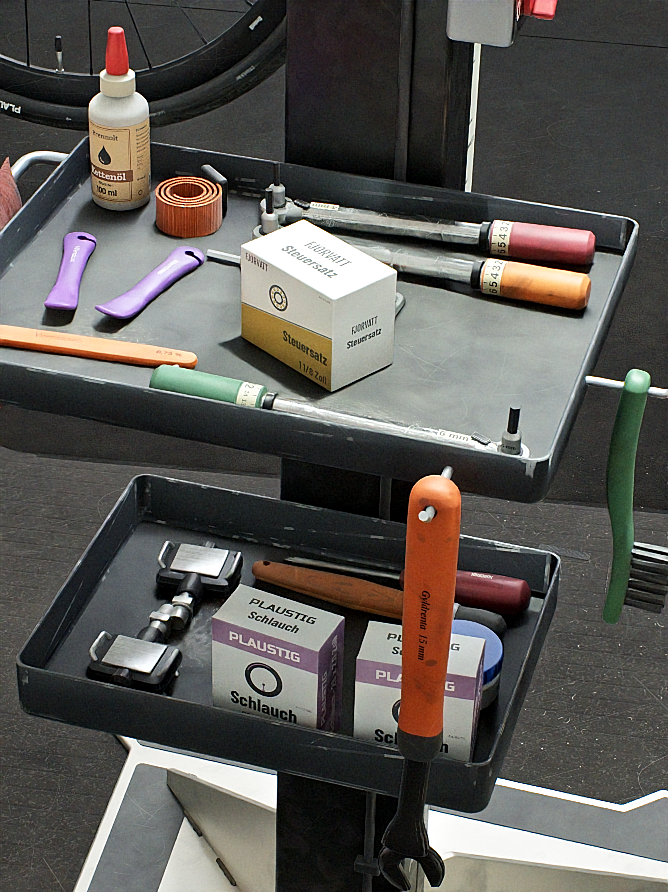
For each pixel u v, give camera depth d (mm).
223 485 2999
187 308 1485
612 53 4228
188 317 1476
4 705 2614
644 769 2549
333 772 1564
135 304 1473
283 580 1737
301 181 1606
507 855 2412
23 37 4221
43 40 4212
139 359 1420
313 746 1556
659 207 3709
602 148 3888
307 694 1550
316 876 2029
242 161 1611
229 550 1761
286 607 1564
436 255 1515
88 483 2995
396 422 1344
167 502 1810
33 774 2517
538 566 1736
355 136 1595
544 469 1301
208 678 1658
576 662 2707
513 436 1316
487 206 1573
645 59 4208
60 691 1599
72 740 2566
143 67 4121
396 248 1525
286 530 1790
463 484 1318
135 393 1352
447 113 1565
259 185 1618
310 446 1336
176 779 2456
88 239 1547
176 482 1795
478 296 1508
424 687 1352
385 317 1405
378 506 1773
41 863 2400
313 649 1526
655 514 2972
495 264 1497
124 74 1552
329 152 1608
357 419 1346
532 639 1637
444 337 1462
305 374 1415
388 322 1410
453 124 1588
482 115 3986
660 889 2338
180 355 1422
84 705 1599
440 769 1533
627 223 1548
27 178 3739
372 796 1939
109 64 1545
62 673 1658
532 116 3988
